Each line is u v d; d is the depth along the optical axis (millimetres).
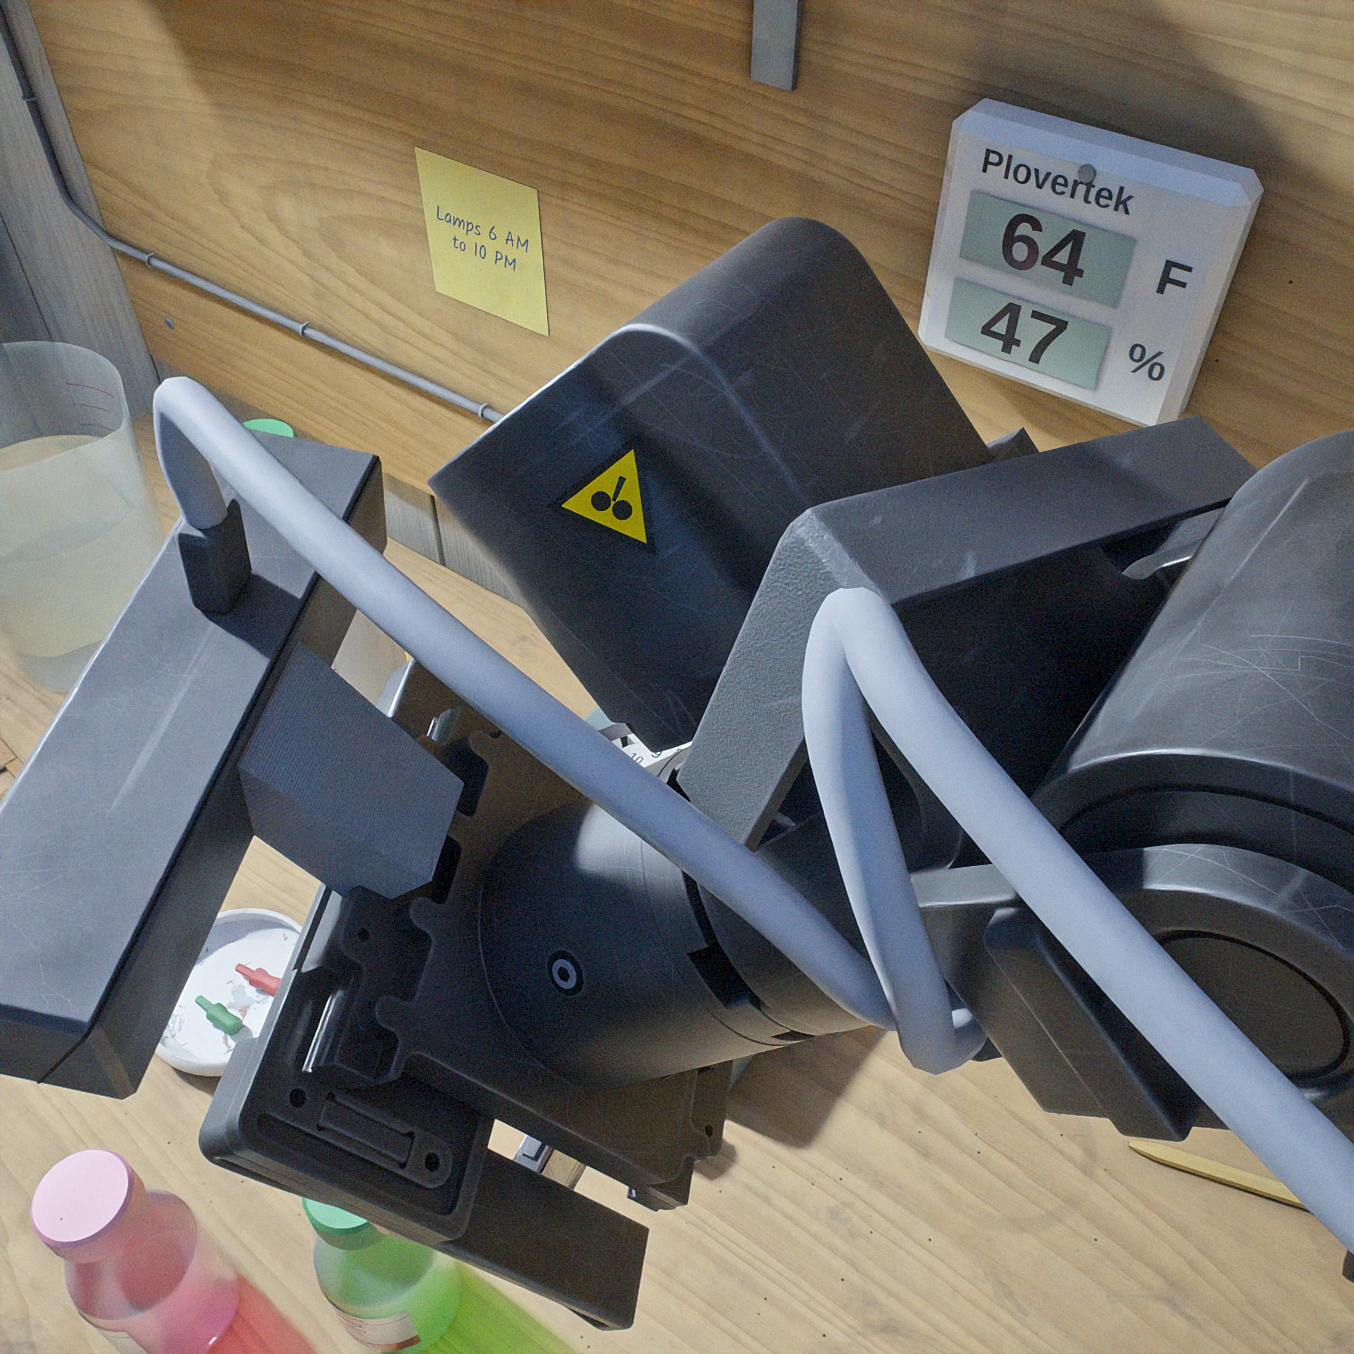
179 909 190
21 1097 563
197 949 201
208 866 198
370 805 220
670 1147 253
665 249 546
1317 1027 123
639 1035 221
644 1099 252
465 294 642
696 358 149
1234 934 120
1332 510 144
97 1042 172
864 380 163
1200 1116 141
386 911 232
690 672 174
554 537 171
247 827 213
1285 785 115
